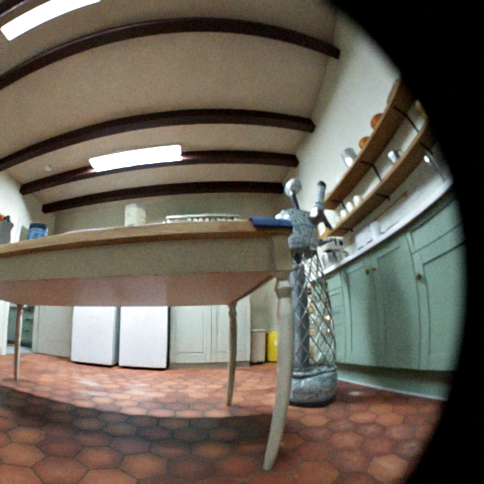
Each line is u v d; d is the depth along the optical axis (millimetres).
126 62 1332
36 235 874
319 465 279
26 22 782
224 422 839
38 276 785
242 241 586
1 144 2346
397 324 410
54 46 1121
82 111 1960
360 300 782
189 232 605
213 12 638
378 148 494
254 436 627
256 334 2514
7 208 3047
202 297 1003
